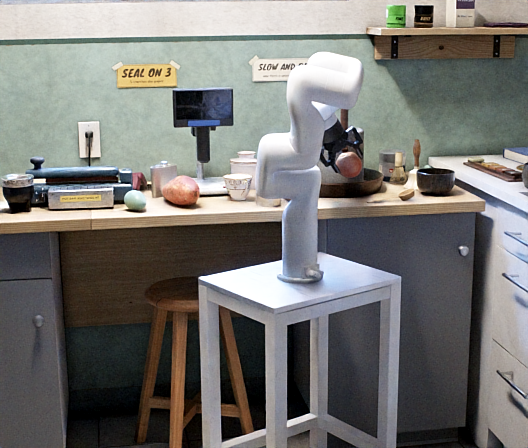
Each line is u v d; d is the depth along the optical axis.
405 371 3.016
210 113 2.963
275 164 2.383
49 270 2.744
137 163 3.234
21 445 2.849
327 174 2.987
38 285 2.749
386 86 3.325
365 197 2.952
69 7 3.082
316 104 2.628
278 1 3.195
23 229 2.669
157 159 3.243
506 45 3.351
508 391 2.851
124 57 3.148
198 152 3.003
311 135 2.323
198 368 3.439
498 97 3.406
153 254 3.285
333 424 2.840
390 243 2.909
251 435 2.770
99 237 3.239
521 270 2.726
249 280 2.544
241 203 2.878
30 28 3.075
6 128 3.132
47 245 2.727
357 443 2.762
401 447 3.138
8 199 2.749
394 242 2.910
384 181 3.191
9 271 2.725
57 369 2.815
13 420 2.827
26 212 2.777
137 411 3.436
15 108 3.123
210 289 2.535
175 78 3.190
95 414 3.410
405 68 3.322
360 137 2.825
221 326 3.003
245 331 3.438
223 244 3.320
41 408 2.834
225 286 2.492
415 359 3.012
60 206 2.790
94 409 3.406
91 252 3.246
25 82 3.110
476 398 3.132
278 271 2.628
